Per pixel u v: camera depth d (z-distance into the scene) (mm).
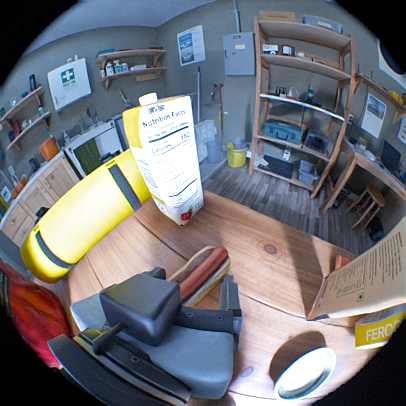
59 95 478
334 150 738
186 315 55
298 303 112
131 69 1022
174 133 124
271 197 1252
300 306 107
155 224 231
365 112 450
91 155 856
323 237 849
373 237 585
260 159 1470
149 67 1184
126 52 767
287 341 75
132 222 237
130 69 1092
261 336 91
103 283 144
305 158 1315
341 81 423
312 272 138
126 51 742
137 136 108
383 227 523
